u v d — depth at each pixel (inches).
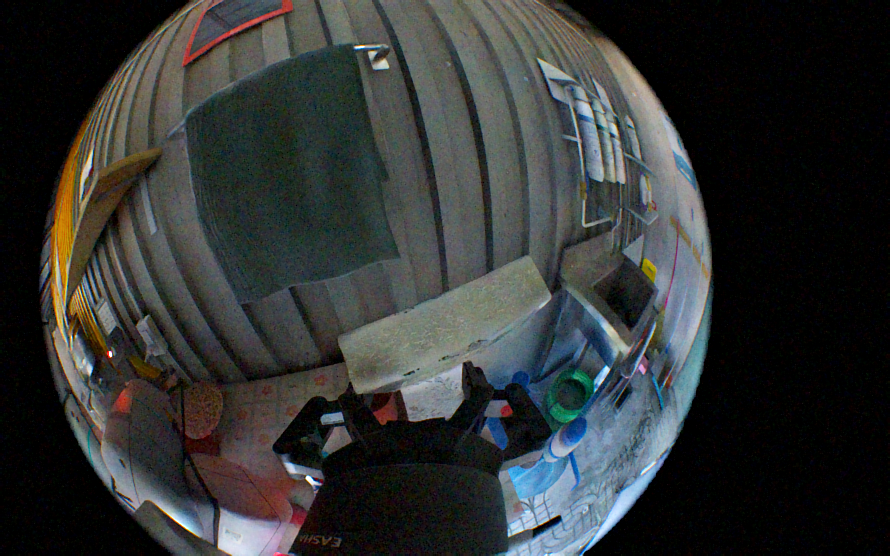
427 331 3.86
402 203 18.95
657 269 24.43
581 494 11.72
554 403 29.31
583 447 23.50
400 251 19.99
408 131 16.07
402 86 13.96
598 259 24.27
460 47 11.06
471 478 2.02
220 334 21.54
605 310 17.20
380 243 15.44
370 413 4.71
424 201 19.14
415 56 11.77
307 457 3.87
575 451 24.21
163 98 7.64
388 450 3.42
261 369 24.88
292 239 13.76
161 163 11.97
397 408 18.05
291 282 15.52
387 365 3.73
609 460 13.28
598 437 22.39
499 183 18.31
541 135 16.83
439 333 3.83
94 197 3.48
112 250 13.00
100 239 10.55
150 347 16.93
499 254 21.87
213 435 16.59
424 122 15.07
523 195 19.91
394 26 9.64
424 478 2.06
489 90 14.33
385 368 3.71
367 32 10.41
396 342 3.87
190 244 16.72
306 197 12.90
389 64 12.69
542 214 21.50
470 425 3.79
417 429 4.30
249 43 8.34
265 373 25.27
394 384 3.89
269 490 5.23
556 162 17.66
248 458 14.77
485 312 3.84
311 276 15.27
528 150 16.88
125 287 15.86
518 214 21.06
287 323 21.42
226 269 13.77
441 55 12.28
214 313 20.45
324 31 9.61
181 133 10.21
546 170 18.94
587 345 36.68
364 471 2.37
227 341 22.29
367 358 3.82
